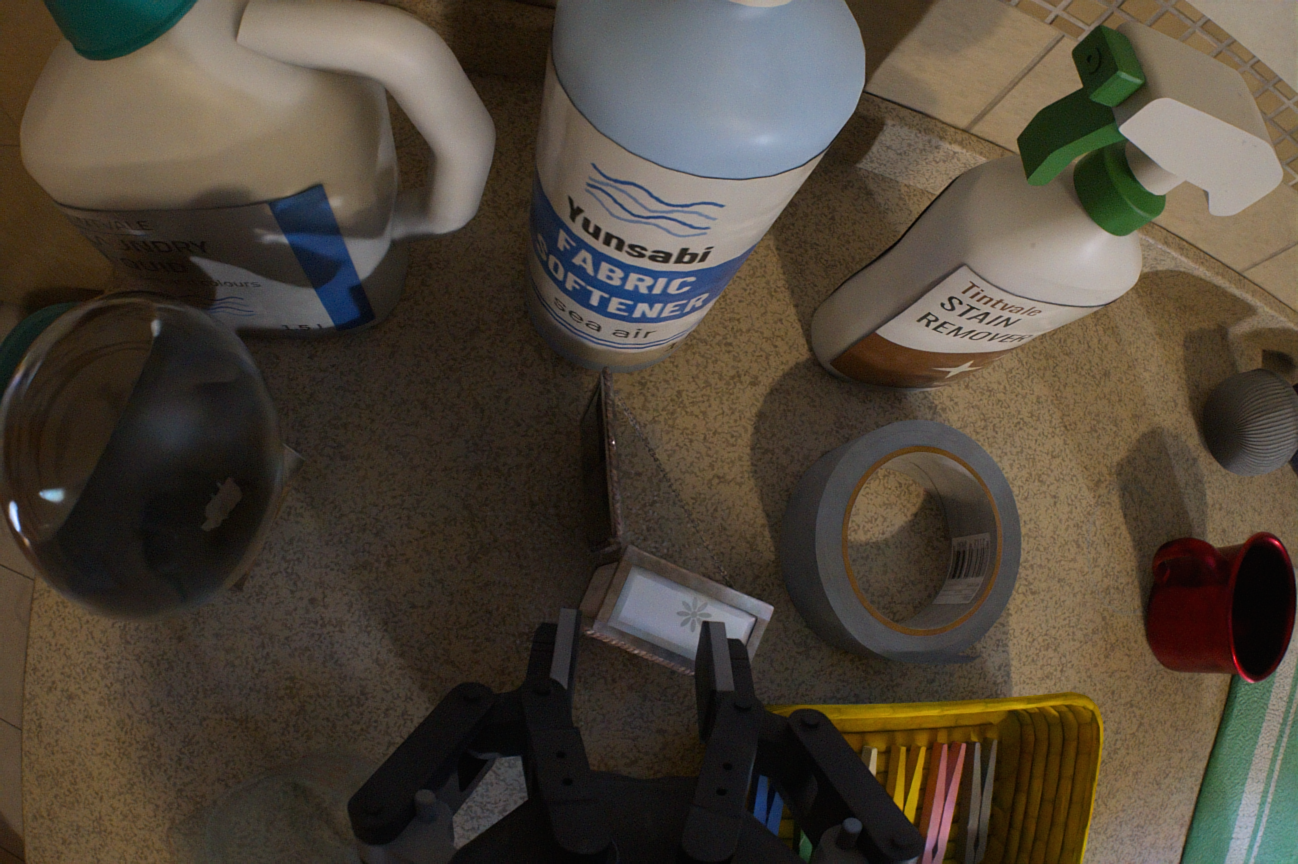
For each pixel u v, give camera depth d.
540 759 0.170
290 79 0.185
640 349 0.327
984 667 0.375
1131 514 0.412
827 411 0.385
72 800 0.273
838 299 0.353
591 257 0.250
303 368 0.343
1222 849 0.378
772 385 0.383
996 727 0.365
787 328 0.390
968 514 0.363
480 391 0.356
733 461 0.371
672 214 0.208
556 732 0.180
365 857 0.152
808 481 0.358
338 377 0.345
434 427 0.349
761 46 0.166
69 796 0.273
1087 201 0.218
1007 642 0.380
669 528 0.360
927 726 0.359
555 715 0.192
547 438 0.358
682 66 0.166
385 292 0.327
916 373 0.353
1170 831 0.378
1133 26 0.151
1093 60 0.153
